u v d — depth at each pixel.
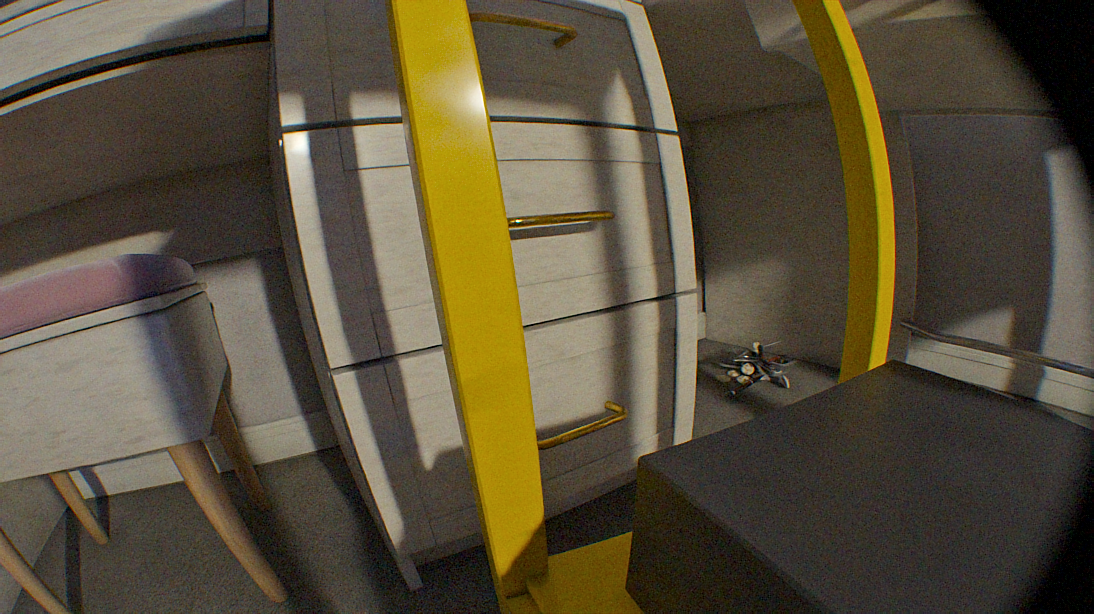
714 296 1.131
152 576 0.420
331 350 0.313
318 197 0.283
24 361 0.231
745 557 0.094
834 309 0.801
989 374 0.511
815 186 0.748
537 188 0.355
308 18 0.238
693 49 0.476
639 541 0.160
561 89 0.339
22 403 0.233
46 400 0.245
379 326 0.324
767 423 0.157
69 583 0.364
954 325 0.596
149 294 0.301
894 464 0.104
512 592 0.205
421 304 0.335
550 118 0.343
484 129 0.139
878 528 0.080
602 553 0.213
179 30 0.200
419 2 0.118
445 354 0.181
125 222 0.550
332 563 0.475
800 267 0.858
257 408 0.748
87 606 0.329
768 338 0.998
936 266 0.611
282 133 0.277
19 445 0.233
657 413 0.485
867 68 0.280
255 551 0.379
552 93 0.336
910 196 0.547
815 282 0.831
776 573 0.082
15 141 0.218
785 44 0.273
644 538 0.155
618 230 0.401
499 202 0.147
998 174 0.386
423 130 0.135
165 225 0.583
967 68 0.172
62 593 0.339
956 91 0.242
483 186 0.145
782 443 0.139
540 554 0.199
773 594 0.081
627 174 0.392
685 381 0.490
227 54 0.242
